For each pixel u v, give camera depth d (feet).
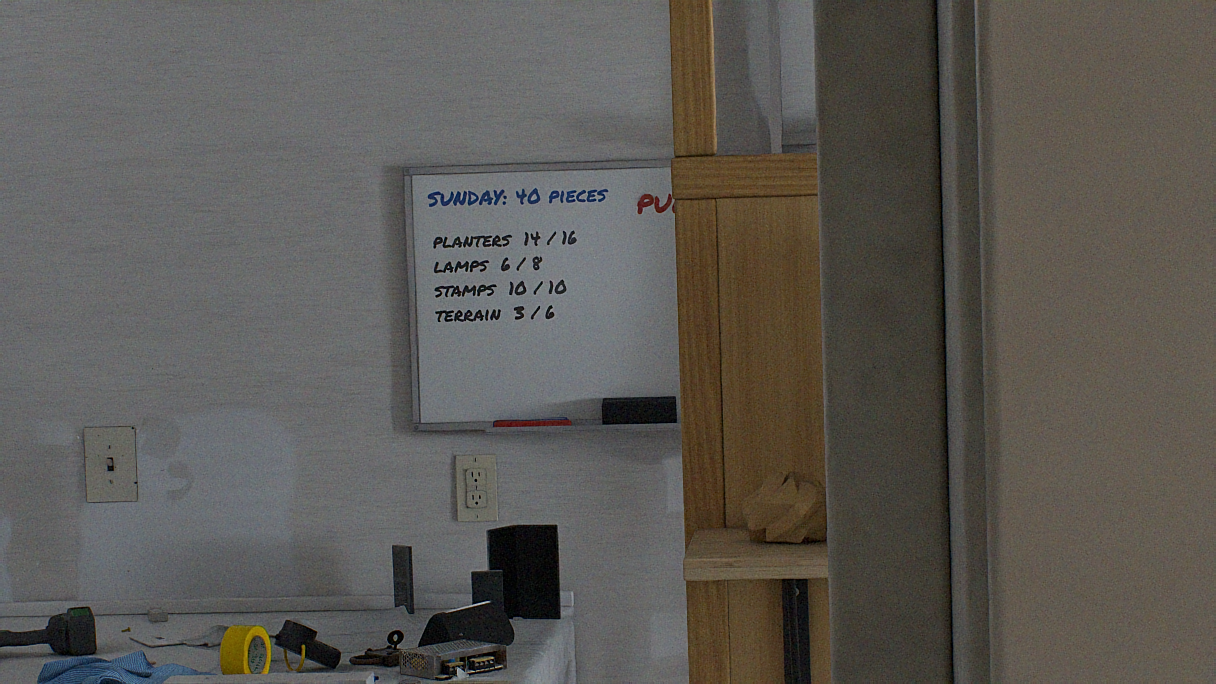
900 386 0.916
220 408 17.574
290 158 17.440
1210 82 0.514
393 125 17.378
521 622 16.904
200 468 17.602
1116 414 0.521
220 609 17.593
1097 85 0.517
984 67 0.521
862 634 0.922
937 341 0.915
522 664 15.555
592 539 17.451
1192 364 0.518
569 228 17.305
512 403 17.401
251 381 17.549
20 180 17.577
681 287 9.341
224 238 17.503
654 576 17.437
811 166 9.277
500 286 17.360
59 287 17.602
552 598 16.958
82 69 17.502
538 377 17.378
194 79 17.453
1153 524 0.521
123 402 17.618
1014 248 0.522
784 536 8.958
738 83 17.202
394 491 17.525
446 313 17.396
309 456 17.552
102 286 17.581
